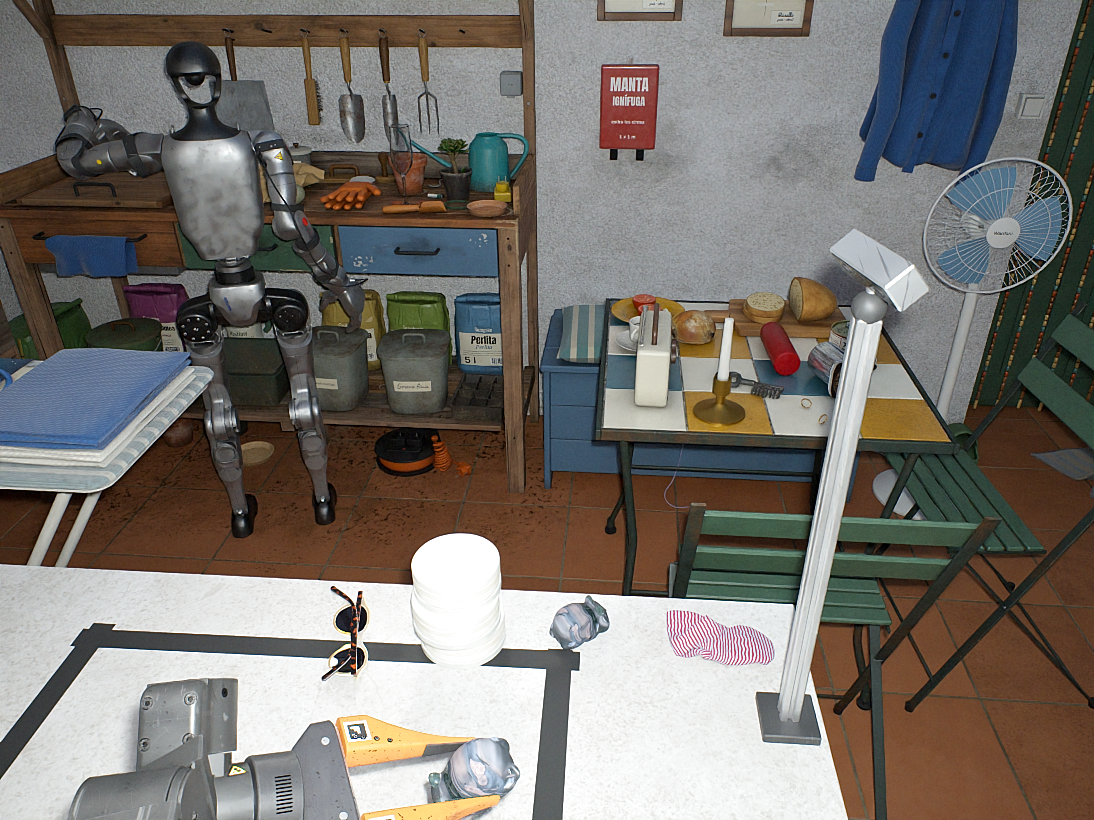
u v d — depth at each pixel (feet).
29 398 4.026
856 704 6.141
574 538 7.874
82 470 3.733
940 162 7.843
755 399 5.369
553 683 3.071
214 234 6.509
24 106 8.636
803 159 8.220
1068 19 7.424
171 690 1.705
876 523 3.858
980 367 9.794
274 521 8.127
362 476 8.808
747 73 7.876
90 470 3.732
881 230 8.499
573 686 3.060
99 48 8.281
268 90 8.340
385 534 7.941
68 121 6.561
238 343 8.996
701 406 5.237
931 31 7.183
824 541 2.498
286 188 6.411
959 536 3.892
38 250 7.638
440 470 8.850
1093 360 5.616
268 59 8.191
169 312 9.041
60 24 8.049
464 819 2.087
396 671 3.127
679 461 8.025
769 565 4.288
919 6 7.193
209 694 1.762
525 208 7.742
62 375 4.240
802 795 2.665
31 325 8.035
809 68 7.806
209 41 8.007
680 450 8.210
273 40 7.952
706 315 6.120
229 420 7.378
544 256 8.950
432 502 8.393
